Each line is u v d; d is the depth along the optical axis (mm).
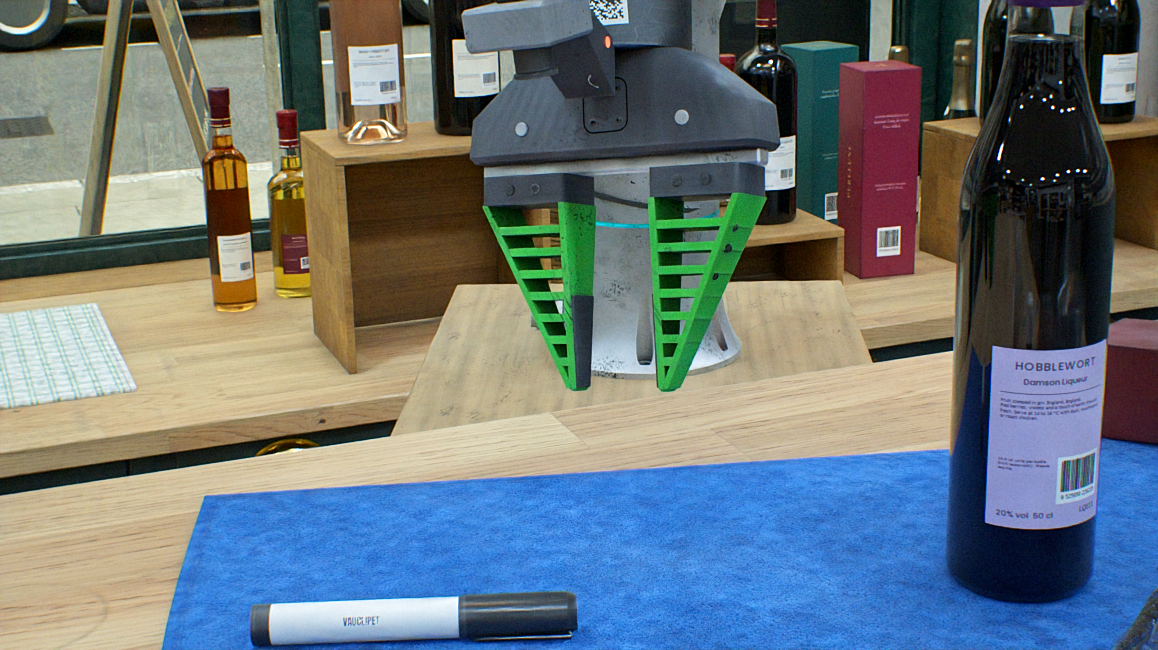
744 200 662
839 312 1523
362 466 916
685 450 928
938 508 833
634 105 673
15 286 2828
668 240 683
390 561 787
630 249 1343
